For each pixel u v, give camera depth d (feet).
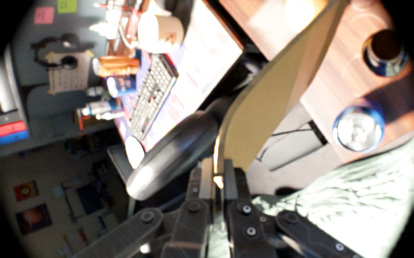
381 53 0.378
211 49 1.570
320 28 0.468
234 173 0.354
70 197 10.950
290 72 0.502
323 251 0.187
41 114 3.672
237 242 0.207
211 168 0.349
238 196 0.298
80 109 3.060
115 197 5.232
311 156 3.578
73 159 11.864
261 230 0.220
